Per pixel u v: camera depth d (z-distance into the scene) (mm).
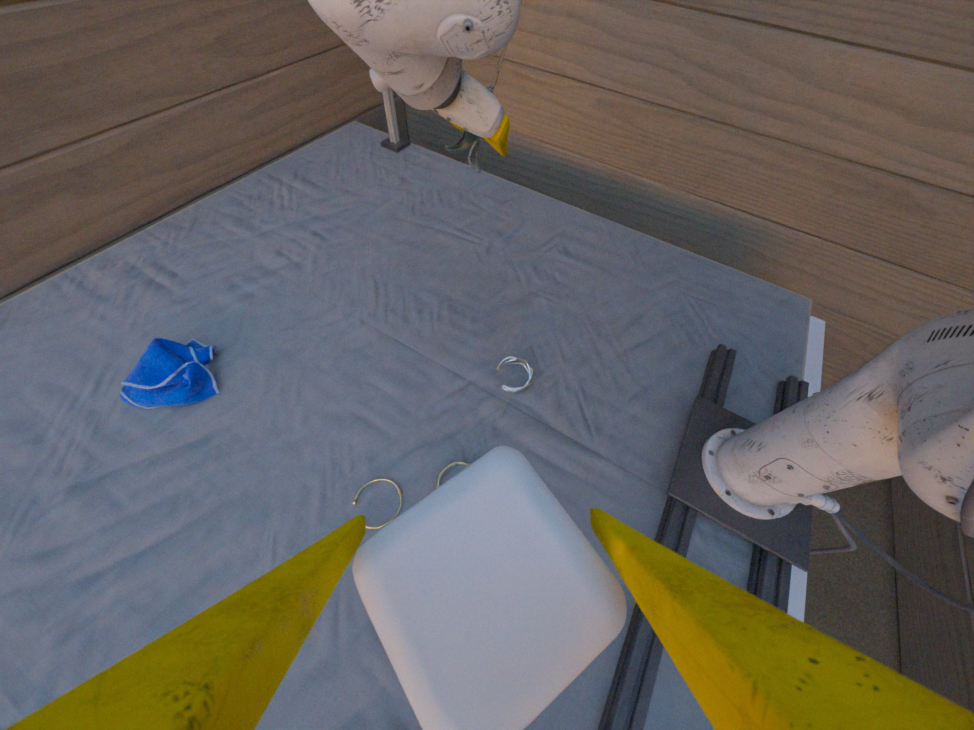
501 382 578
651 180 1000
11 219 607
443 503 131
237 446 496
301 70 894
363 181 866
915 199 753
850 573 1113
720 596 86
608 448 527
